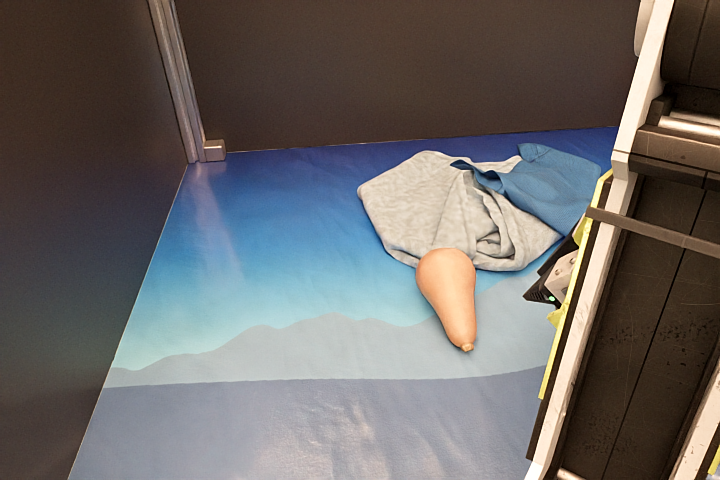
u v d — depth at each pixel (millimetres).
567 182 846
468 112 984
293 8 872
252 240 797
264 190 900
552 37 917
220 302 700
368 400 574
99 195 627
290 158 978
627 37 923
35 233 496
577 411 280
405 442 535
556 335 241
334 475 512
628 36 922
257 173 943
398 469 513
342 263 748
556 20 902
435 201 821
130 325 676
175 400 586
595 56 938
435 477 505
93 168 617
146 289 726
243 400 582
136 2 784
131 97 741
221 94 945
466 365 603
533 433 261
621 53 937
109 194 653
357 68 930
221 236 808
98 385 594
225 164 973
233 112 964
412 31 901
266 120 975
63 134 557
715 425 216
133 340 656
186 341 651
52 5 553
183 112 932
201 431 555
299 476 513
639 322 252
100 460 535
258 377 604
